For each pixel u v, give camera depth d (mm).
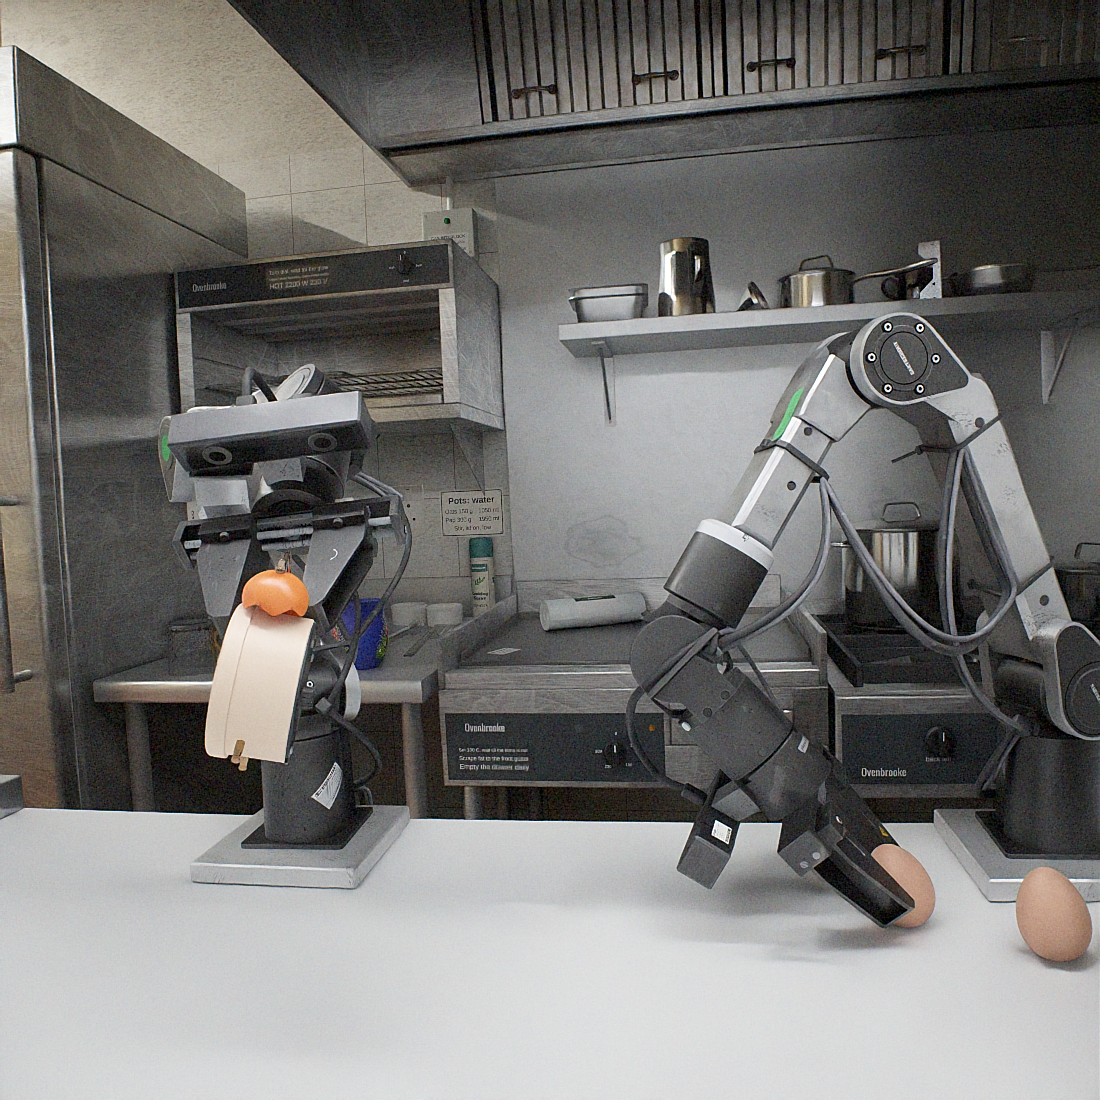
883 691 1394
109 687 1559
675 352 2093
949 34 1729
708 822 588
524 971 555
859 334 588
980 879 628
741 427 2079
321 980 553
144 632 1744
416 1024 502
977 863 638
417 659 1653
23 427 1458
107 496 1645
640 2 1796
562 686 1480
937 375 587
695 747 1450
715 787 638
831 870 565
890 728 1394
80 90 1587
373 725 2292
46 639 1479
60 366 1527
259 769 2182
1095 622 1676
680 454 2107
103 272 1648
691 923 608
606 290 1915
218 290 1837
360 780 815
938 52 1755
